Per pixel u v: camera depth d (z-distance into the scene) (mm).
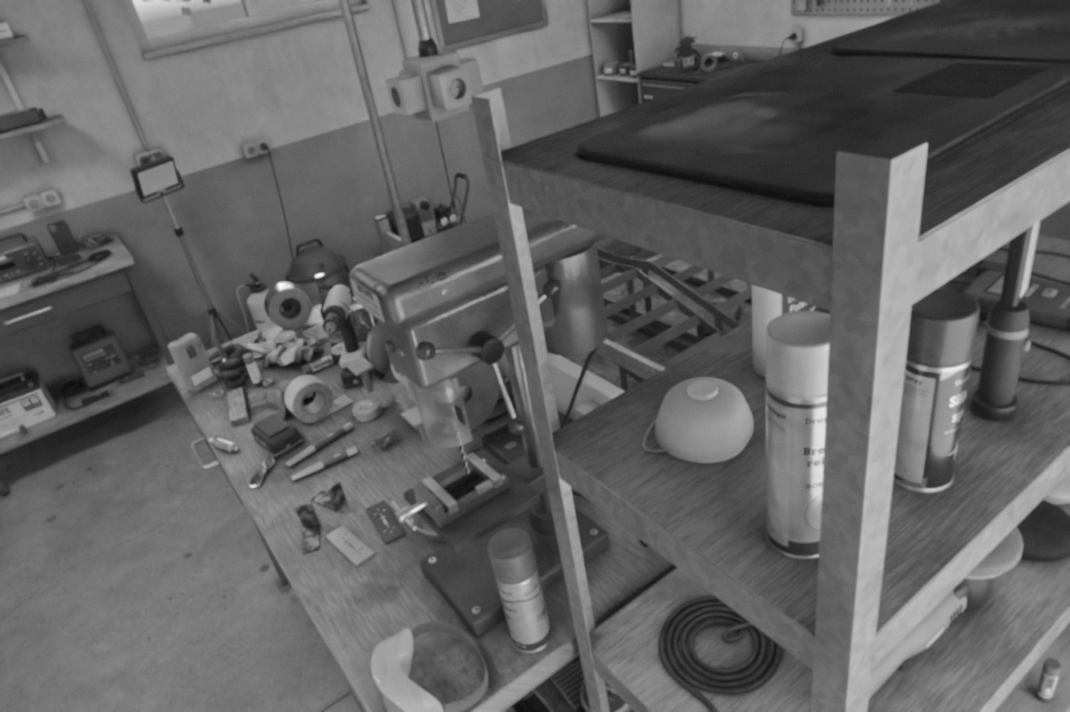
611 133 731
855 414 499
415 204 4368
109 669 2425
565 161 705
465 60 1524
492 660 1153
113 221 3710
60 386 3686
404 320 951
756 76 849
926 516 738
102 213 3670
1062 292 1000
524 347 869
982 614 1065
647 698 1035
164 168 3545
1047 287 1017
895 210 422
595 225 657
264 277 4251
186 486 3241
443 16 4349
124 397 3562
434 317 994
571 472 910
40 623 2655
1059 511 1170
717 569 726
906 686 991
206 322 4143
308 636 2420
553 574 1249
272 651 2388
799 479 668
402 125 4434
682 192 584
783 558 721
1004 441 812
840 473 533
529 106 4902
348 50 4105
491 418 1706
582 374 1246
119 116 3576
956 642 1034
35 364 3715
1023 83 668
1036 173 519
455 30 4421
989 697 960
